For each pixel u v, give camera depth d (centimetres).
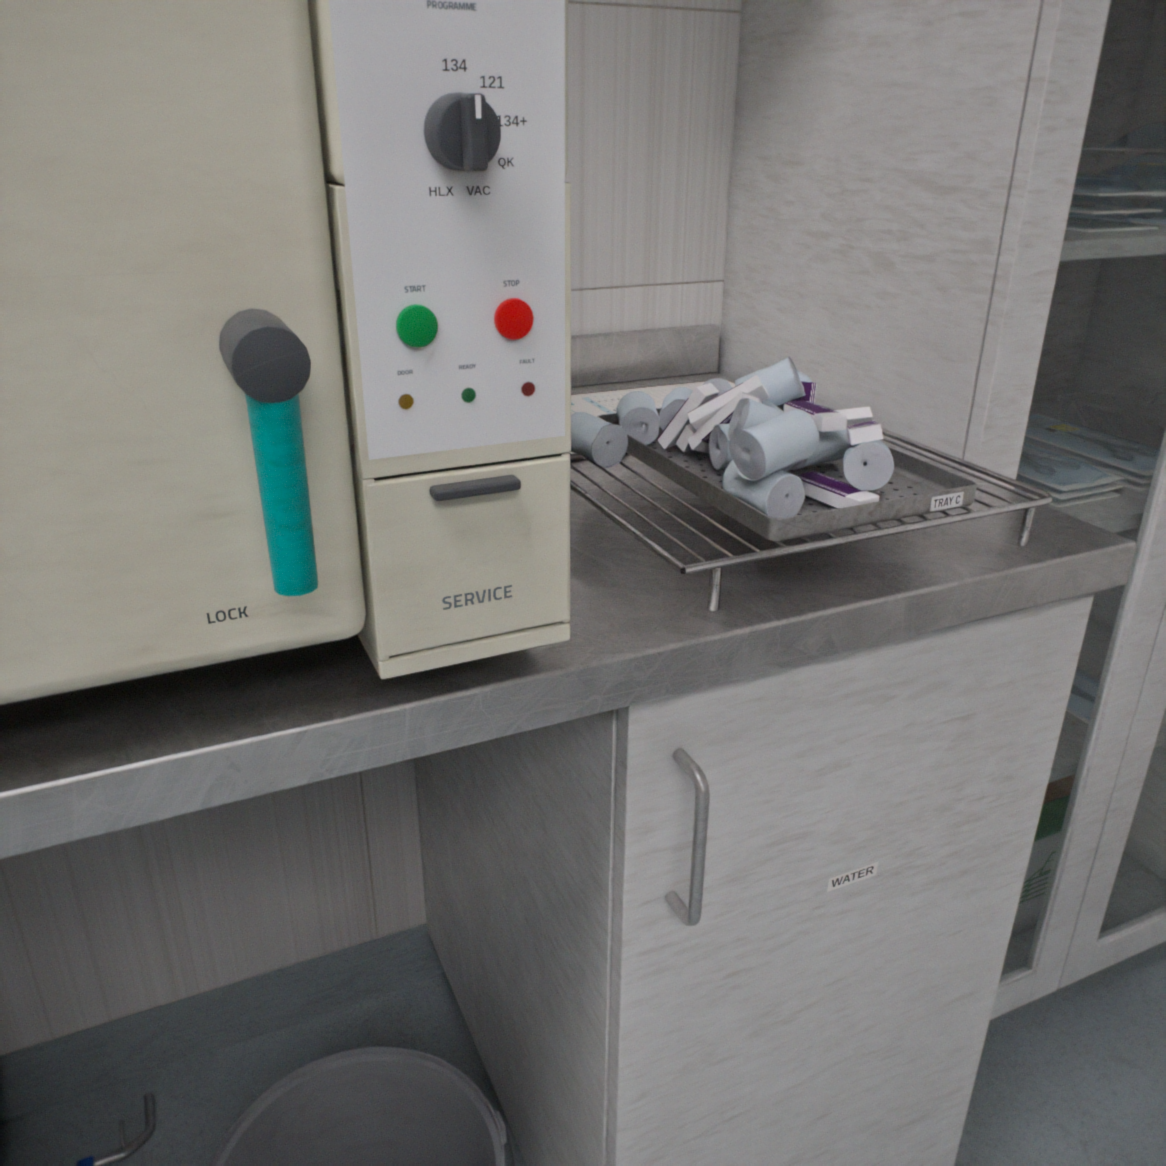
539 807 86.7
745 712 70.3
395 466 49.4
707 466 82.0
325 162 44.4
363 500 49.6
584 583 70.0
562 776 79.8
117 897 124.3
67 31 37.3
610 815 71.6
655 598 67.9
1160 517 108.3
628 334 122.0
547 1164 105.4
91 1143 127.1
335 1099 109.6
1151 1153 127.0
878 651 73.7
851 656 72.7
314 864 134.8
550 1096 99.6
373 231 44.6
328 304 45.2
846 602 67.6
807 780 75.9
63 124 38.4
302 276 44.1
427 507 50.8
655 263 121.9
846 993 89.5
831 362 109.9
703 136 118.1
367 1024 144.2
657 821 70.8
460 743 57.9
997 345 88.7
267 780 53.5
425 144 44.1
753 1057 87.2
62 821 49.5
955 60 87.5
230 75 40.1
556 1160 101.7
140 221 40.7
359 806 134.3
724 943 79.3
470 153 42.4
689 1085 84.8
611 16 108.4
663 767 69.0
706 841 68.2
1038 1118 131.3
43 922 121.4
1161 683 121.2
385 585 51.5
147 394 43.3
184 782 51.5
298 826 131.5
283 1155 107.0
